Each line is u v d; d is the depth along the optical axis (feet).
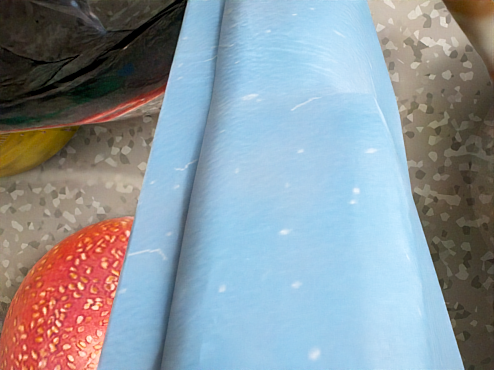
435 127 0.741
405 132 0.746
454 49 0.734
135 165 0.799
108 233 0.736
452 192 0.741
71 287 0.727
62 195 0.815
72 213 0.815
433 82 0.739
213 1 0.171
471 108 0.734
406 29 0.741
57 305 0.728
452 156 0.739
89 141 0.807
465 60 0.732
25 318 0.737
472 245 0.741
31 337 0.732
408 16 0.740
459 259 0.744
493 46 0.650
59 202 0.817
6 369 0.748
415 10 0.738
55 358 0.730
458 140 0.738
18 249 0.828
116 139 0.801
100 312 0.727
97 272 0.724
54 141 0.771
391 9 0.742
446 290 0.748
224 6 0.167
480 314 0.743
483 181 0.528
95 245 0.732
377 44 0.180
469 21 0.635
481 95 0.731
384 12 0.744
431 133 0.742
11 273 0.831
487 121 0.631
